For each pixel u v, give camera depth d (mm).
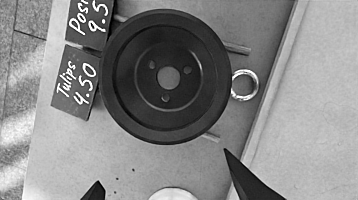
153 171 314
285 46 246
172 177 312
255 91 269
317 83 247
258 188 99
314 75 246
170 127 271
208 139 295
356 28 233
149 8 275
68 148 326
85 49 296
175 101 285
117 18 275
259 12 259
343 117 249
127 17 275
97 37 279
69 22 280
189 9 269
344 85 244
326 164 262
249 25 263
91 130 316
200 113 265
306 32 240
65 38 284
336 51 239
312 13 236
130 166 318
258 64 270
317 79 246
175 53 276
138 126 262
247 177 108
